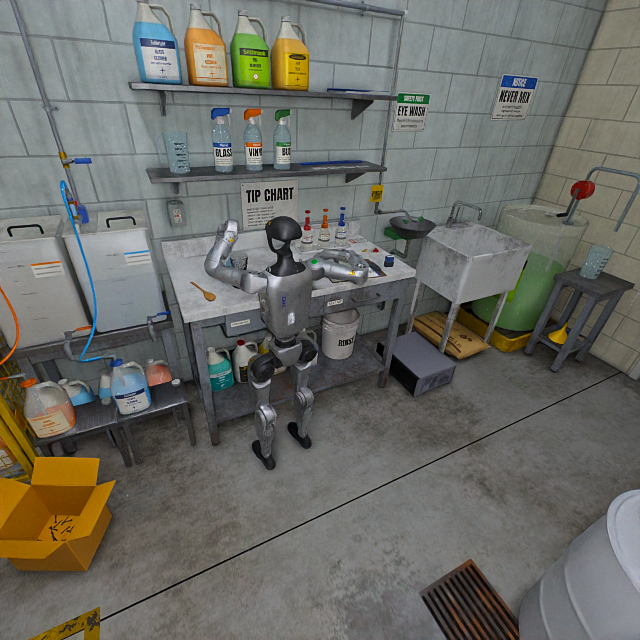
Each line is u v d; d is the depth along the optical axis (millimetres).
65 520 1605
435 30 1938
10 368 1639
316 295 1723
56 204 1588
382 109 2036
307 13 1637
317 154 2002
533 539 1646
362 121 2020
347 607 1397
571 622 1058
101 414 1690
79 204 1543
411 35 1895
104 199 1660
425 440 2090
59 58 1358
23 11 1259
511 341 2789
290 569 1498
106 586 1418
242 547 1561
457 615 1416
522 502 1795
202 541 1574
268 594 1421
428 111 2173
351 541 1602
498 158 2629
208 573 1472
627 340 2641
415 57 1966
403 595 1439
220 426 2106
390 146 2181
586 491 1863
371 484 1840
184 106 1612
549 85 2487
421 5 1840
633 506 1037
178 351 2262
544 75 2423
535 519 1726
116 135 1557
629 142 2390
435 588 1466
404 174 2332
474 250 2850
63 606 1359
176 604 1380
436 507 1753
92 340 1615
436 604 1428
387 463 1948
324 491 1796
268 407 1733
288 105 1803
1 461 1649
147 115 1569
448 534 1648
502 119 2452
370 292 1895
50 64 1356
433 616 1434
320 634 1324
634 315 2570
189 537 1585
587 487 1882
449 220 2631
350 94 1688
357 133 2043
